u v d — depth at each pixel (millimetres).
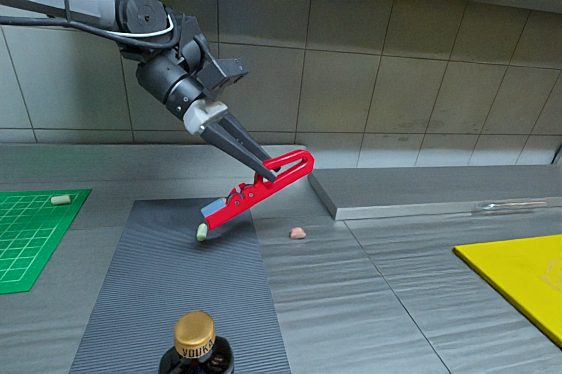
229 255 517
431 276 517
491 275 511
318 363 364
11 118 630
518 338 420
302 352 375
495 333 424
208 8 615
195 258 504
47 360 341
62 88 625
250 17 639
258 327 398
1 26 557
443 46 765
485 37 779
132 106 671
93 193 662
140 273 464
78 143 682
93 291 430
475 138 930
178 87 412
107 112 665
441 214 708
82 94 638
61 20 300
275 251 540
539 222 713
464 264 552
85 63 613
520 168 939
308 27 674
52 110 640
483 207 700
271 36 666
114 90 648
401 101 813
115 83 642
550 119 961
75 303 410
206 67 362
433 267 538
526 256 567
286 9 647
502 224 690
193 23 434
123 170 713
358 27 697
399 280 501
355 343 392
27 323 378
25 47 579
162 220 590
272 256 528
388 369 365
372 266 527
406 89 799
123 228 562
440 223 672
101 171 703
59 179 690
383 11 693
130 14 344
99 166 696
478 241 622
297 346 381
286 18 655
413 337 407
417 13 712
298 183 789
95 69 622
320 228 616
